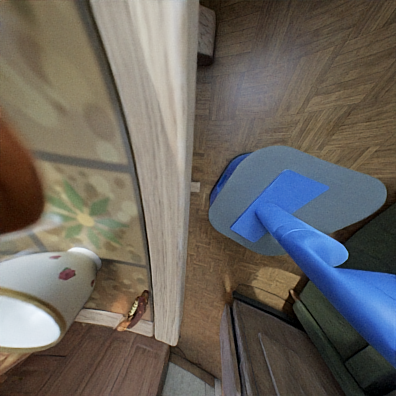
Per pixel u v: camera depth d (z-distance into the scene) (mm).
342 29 471
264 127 573
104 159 102
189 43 72
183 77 70
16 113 101
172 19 63
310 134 559
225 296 1218
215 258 1033
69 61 80
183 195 104
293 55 493
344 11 462
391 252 554
